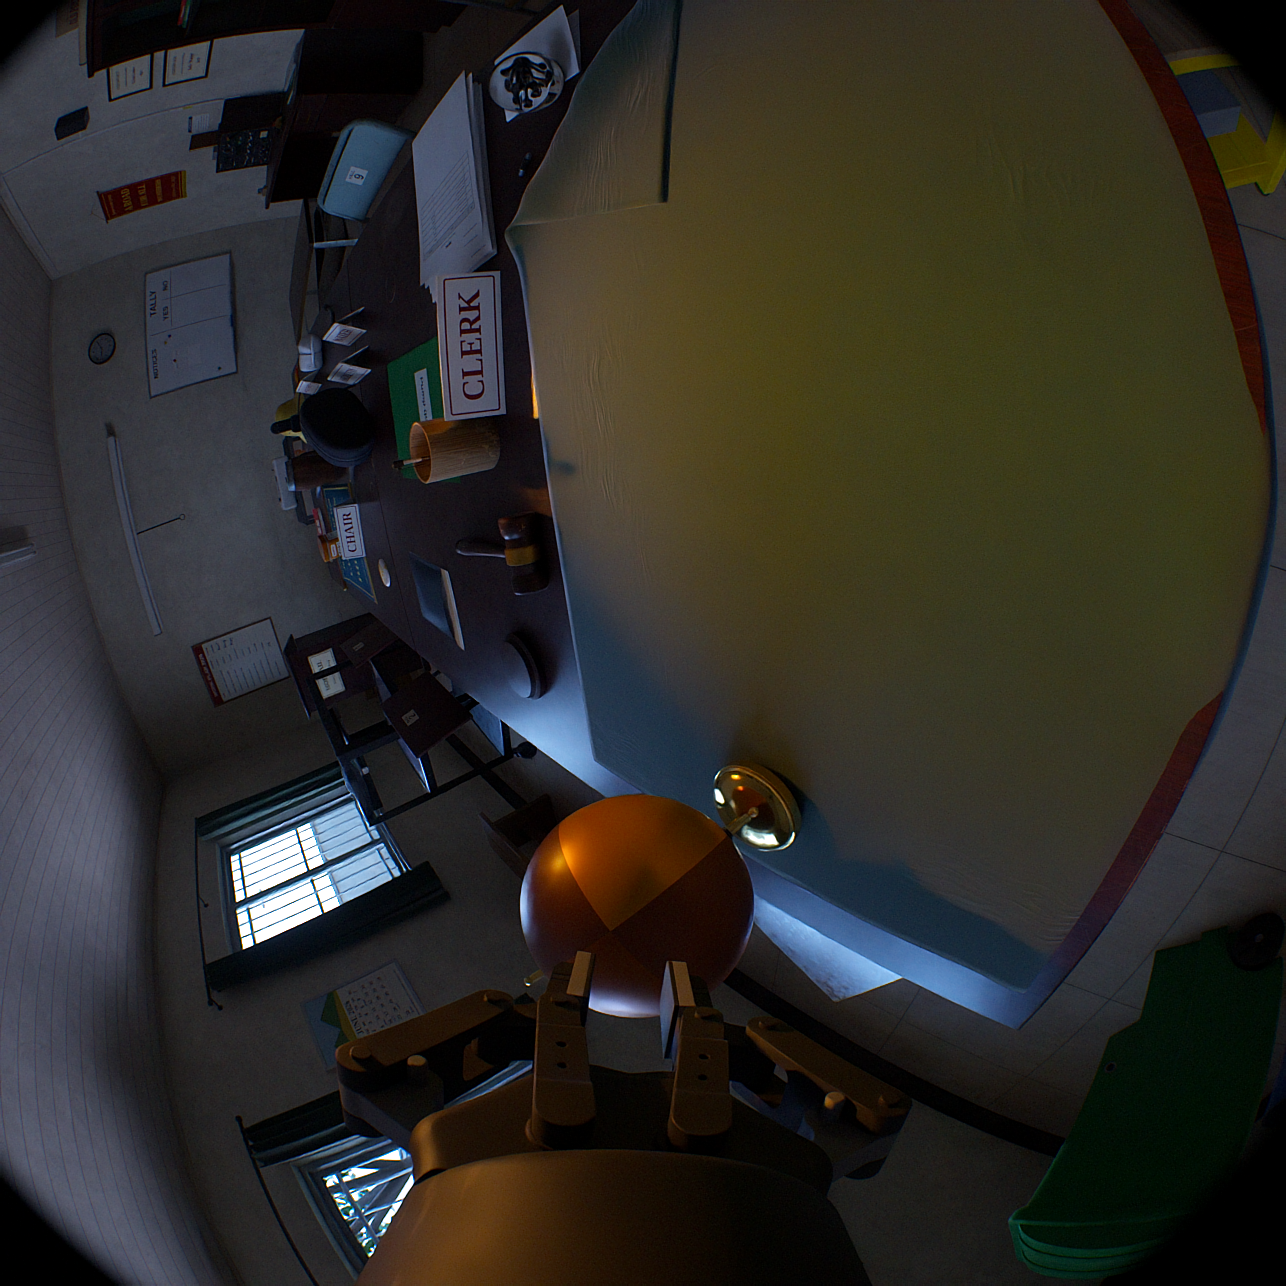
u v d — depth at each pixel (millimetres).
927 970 380
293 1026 1765
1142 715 201
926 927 372
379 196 2463
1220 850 483
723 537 434
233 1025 1669
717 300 351
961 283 216
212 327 3299
